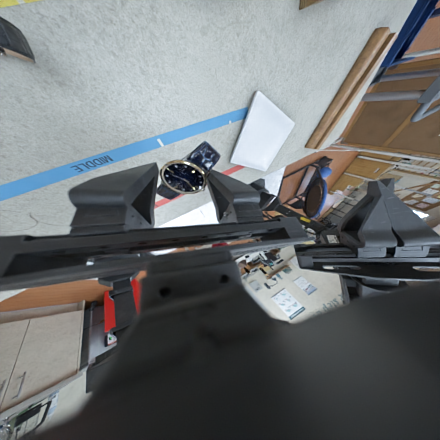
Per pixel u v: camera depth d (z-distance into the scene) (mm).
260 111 251
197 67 172
